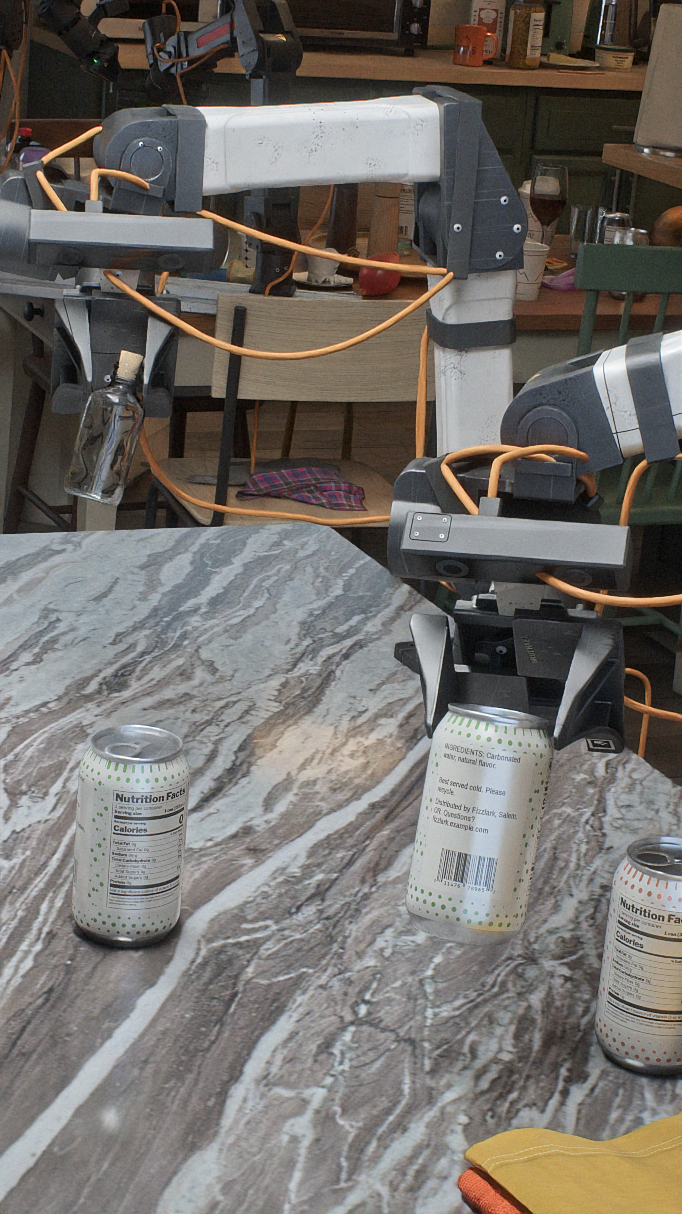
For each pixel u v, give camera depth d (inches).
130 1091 51.35
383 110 69.33
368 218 202.69
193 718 72.49
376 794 68.07
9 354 180.39
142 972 56.58
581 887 63.24
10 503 195.84
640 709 58.15
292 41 153.01
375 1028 54.94
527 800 51.18
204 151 68.03
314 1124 50.70
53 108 254.08
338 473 163.18
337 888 61.91
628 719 176.41
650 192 269.01
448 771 51.21
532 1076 53.44
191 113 68.13
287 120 68.79
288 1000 55.87
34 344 190.83
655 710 58.24
